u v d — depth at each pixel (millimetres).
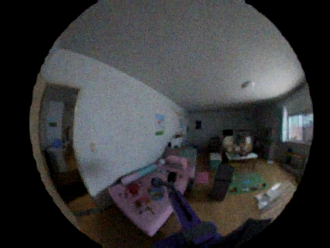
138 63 912
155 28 360
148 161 1623
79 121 475
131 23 222
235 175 1402
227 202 633
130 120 1289
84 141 522
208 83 1494
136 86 1384
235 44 361
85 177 379
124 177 905
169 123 2622
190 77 1362
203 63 912
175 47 662
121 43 449
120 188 715
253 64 488
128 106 1245
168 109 2592
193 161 1823
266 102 1442
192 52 725
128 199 552
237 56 532
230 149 2301
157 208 503
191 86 1730
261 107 2111
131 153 1243
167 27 358
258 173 908
